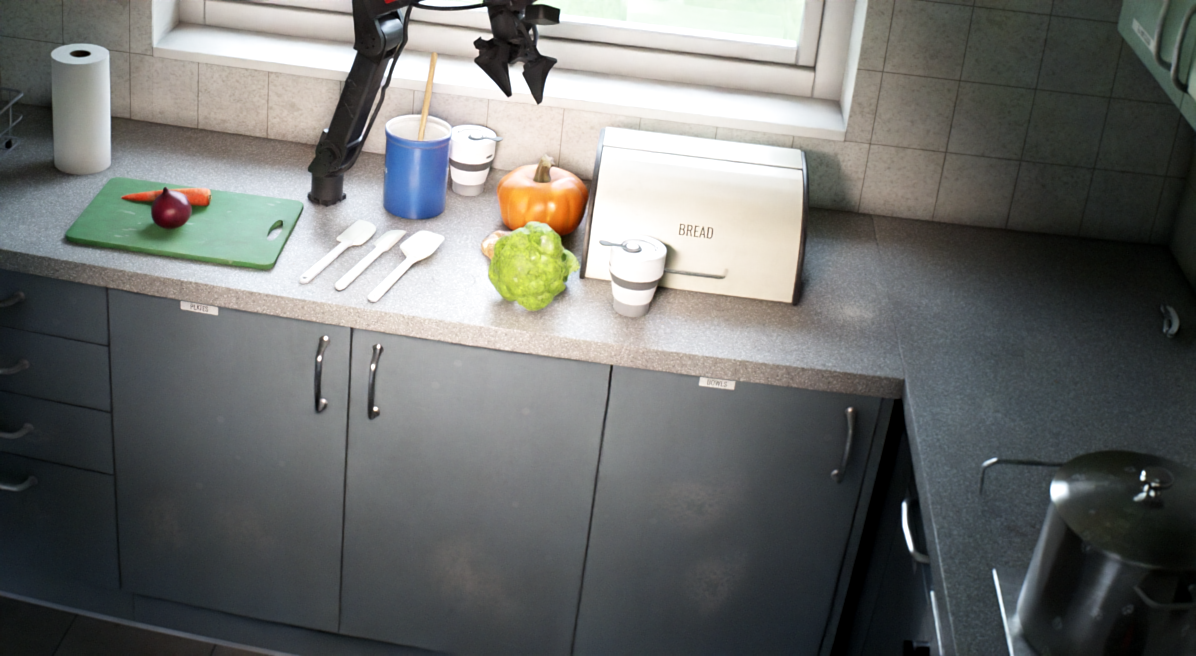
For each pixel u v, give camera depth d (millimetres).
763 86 2976
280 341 2499
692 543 2479
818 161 2832
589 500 2488
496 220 2740
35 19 3047
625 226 2526
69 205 2679
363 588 2635
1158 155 2702
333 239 2628
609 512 2488
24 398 2643
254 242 2573
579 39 3036
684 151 2637
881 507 2488
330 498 2584
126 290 2478
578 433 2450
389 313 2397
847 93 2856
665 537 2485
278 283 2463
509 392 2449
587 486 2479
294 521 2615
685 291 2518
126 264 2486
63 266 2487
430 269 2544
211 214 2664
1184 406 2192
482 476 2511
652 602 2533
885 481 2492
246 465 2595
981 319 2459
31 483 2688
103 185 2770
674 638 2550
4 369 2584
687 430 2411
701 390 2384
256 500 2615
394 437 2518
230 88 3011
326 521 2601
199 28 3130
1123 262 2681
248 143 3001
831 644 2497
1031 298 2536
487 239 2618
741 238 2497
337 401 2516
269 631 2794
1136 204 2739
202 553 2679
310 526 2612
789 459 2395
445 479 2526
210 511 2643
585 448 2457
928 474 2020
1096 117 2704
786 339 2376
